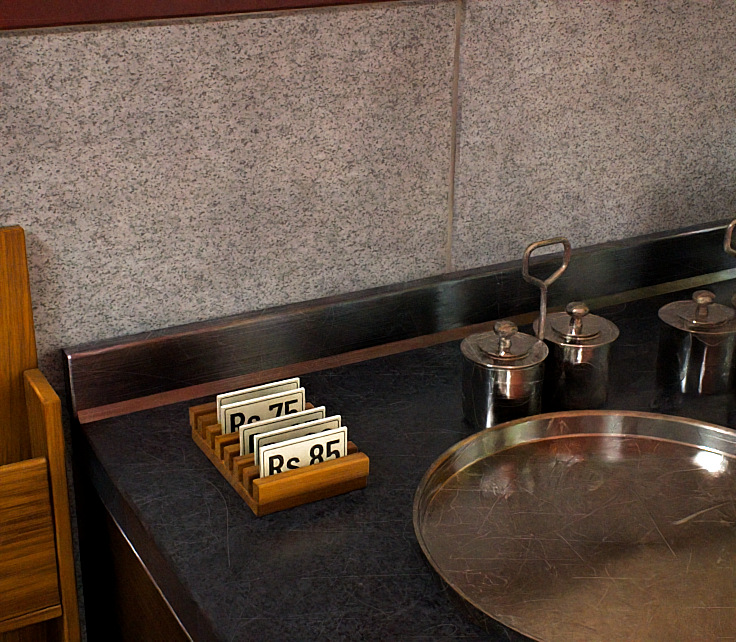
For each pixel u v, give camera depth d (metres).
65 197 0.979
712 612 0.794
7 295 0.972
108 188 0.994
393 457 0.973
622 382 1.098
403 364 1.129
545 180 1.204
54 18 0.922
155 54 0.973
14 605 1.001
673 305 1.104
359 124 1.083
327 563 0.841
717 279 1.324
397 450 0.983
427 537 0.868
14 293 0.974
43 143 0.956
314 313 1.102
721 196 1.325
